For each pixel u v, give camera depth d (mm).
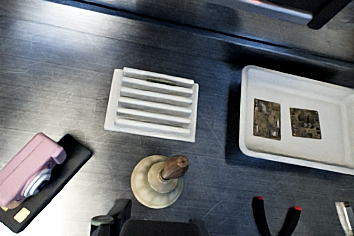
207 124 506
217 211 460
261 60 544
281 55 523
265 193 489
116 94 476
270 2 138
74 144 418
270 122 531
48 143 347
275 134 523
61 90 465
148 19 473
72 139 419
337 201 516
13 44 471
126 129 460
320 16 140
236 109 530
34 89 455
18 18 487
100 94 478
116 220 192
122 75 490
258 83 553
